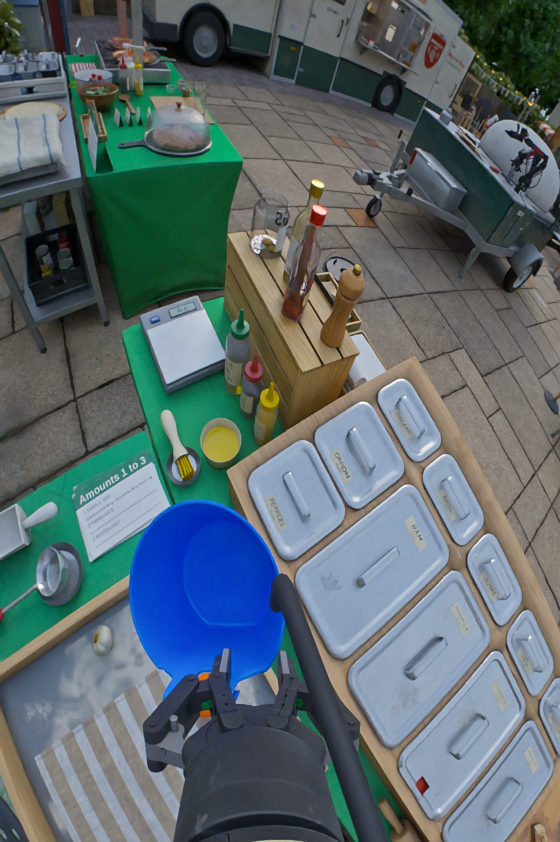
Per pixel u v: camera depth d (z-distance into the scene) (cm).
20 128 62.2
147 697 47.5
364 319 222.3
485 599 66.6
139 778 42.0
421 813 53.3
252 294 67.6
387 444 69.4
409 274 275.3
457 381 246.9
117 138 88.5
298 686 20.6
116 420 125.6
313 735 16.1
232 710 15.5
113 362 132.2
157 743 13.1
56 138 66.4
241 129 260.6
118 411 127.2
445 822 53.6
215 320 81.3
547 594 216.6
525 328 364.5
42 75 71.6
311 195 52.3
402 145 227.3
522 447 261.6
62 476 52.0
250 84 325.4
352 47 375.6
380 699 57.3
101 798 37.6
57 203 101.2
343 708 18.8
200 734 14.0
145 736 12.8
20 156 57.3
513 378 296.6
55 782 34.5
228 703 16.3
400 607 61.8
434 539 67.4
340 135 357.1
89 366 125.4
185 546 30.1
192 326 73.2
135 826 38.6
